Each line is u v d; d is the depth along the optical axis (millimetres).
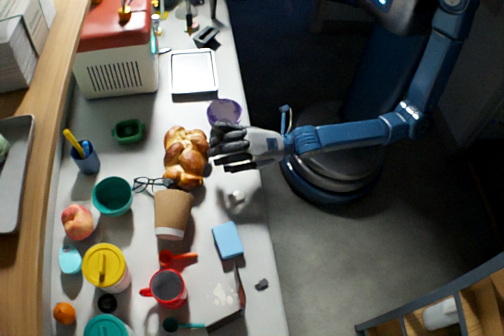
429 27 1106
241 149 923
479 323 830
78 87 1178
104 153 1047
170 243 923
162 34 1343
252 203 999
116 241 912
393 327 1372
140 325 809
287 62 2587
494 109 1801
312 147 1016
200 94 1190
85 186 986
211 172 1040
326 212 1988
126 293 845
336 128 1064
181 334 807
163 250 884
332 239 1908
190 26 1039
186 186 966
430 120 1136
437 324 1106
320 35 2795
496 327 751
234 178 1036
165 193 887
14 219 427
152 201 980
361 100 1746
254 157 928
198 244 928
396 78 1476
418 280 1810
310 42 2735
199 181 976
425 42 1268
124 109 1138
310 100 2408
